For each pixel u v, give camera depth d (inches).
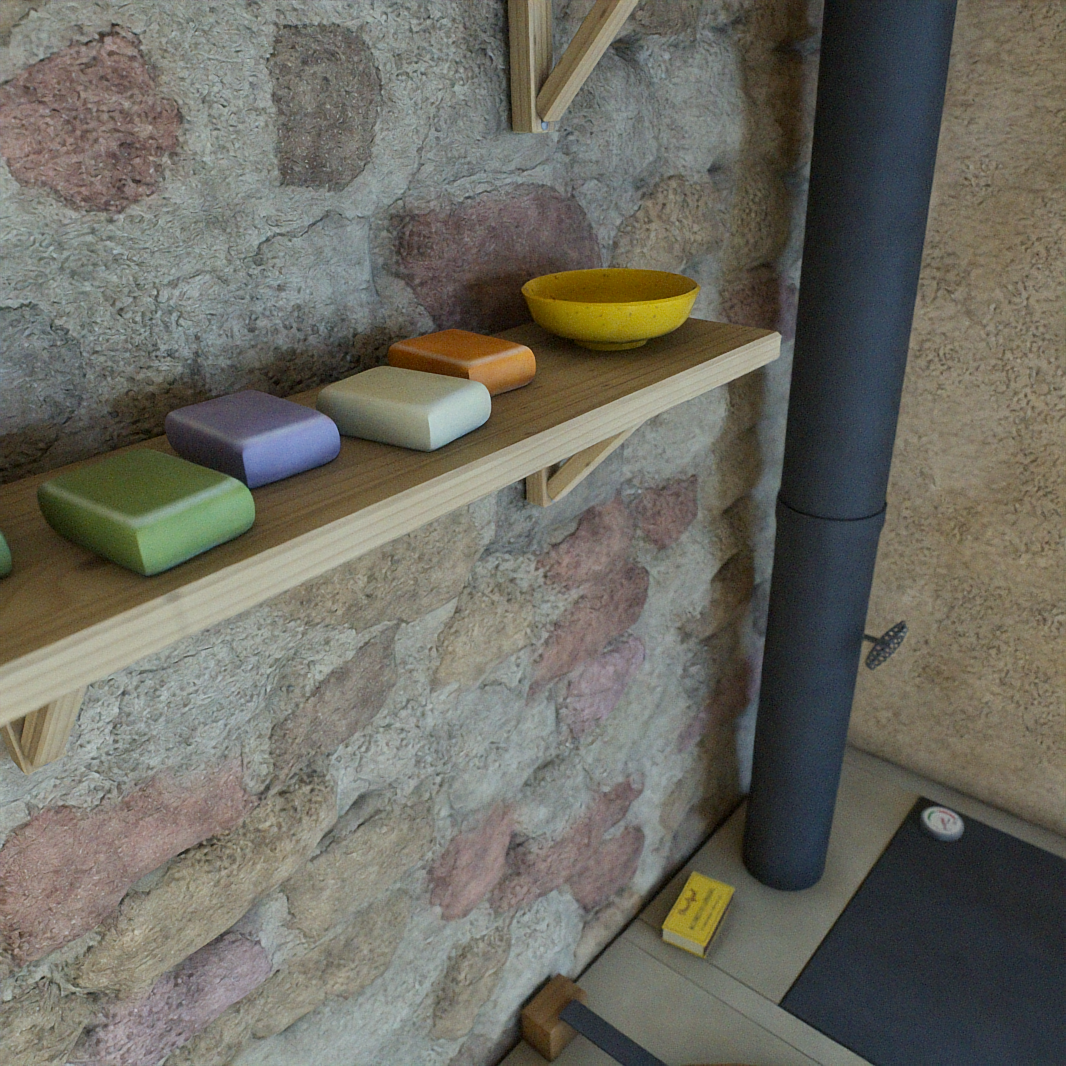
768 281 41.94
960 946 46.14
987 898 48.81
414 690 31.31
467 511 29.33
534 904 42.27
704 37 33.77
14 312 18.02
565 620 37.08
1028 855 51.41
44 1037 23.01
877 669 57.93
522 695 35.44
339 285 23.53
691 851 52.86
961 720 55.43
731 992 44.41
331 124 21.59
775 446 47.72
